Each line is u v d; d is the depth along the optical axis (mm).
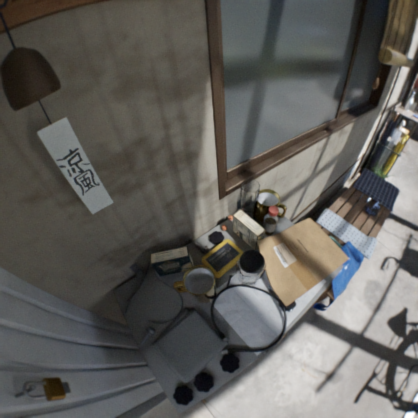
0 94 147
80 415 209
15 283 282
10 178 212
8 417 105
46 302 352
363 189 1283
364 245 984
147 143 346
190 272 490
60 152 204
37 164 234
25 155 213
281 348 1019
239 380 912
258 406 796
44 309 341
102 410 264
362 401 699
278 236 617
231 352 400
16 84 114
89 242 389
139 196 410
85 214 345
